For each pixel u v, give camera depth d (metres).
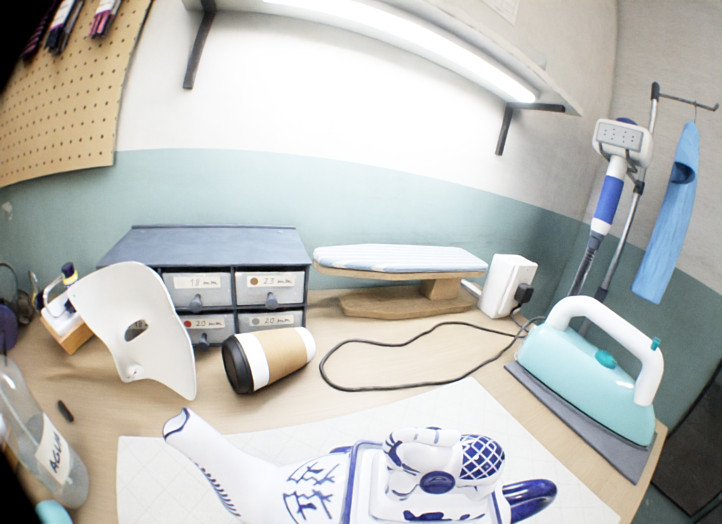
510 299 0.545
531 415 0.318
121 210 0.261
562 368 0.345
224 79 0.275
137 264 0.181
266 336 0.269
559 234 0.883
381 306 0.481
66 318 0.168
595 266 0.906
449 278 0.542
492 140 0.563
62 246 0.195
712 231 0.493
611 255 0.846
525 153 0.632
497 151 0.571
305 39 0.303
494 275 0.552
